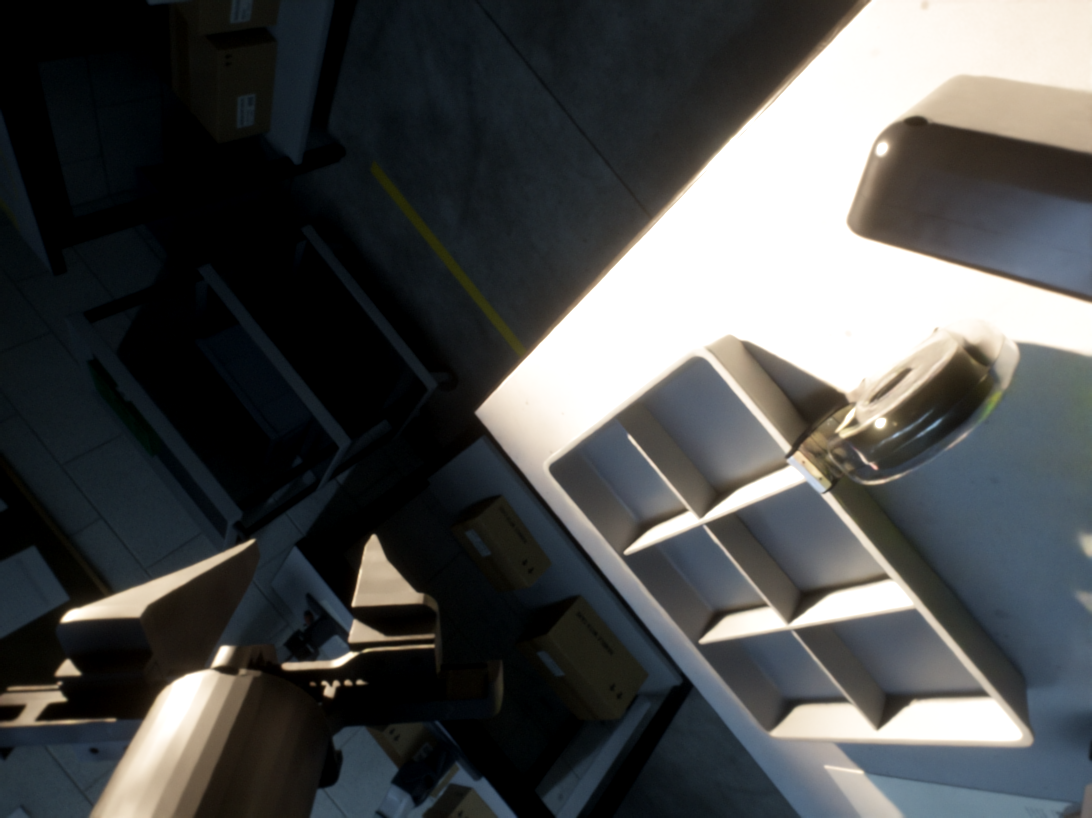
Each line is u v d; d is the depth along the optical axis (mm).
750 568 378
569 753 2210
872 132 241
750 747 530
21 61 1000
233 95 1540
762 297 307
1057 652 304
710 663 442
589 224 1417
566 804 2125
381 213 1896
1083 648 294
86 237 1415
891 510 322
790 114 256
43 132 1132
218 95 1508
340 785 1839
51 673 1612
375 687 212
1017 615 307
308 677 204
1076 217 144
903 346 276
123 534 1815
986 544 299
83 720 197
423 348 2142
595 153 1310
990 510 289
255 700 181
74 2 1558
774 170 272
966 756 378
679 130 1168
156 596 216
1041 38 198
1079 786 336
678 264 328
